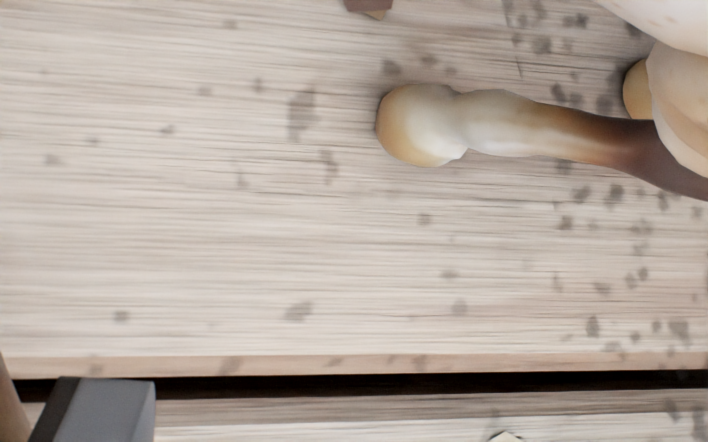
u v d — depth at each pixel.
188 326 0.206
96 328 0.201
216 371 0.211
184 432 0.206
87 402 0.114
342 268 0.216
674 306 0.243
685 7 0.115
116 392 0.117
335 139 0.215
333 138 0.215
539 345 0.232
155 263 0.204
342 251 0.216
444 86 0.210
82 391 0.116
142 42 0.202
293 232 0.213
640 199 0.239
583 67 0.233
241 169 0.209
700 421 0.246
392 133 0.211
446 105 0.202
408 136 0.208
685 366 0.247
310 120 0.213
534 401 0.233
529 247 0.230
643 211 0.239
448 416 0.225
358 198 0.217
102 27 0.200
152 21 0.203
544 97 0.230
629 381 0.254
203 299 0.207
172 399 0.209
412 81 0.220
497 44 0.226
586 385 0.246
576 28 0.232
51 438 0.108
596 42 0.234
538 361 0.233
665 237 0.241
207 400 0.211
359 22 0.216
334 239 0.216
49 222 0.197
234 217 0.209
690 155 0.160
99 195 0.200
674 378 0.261
